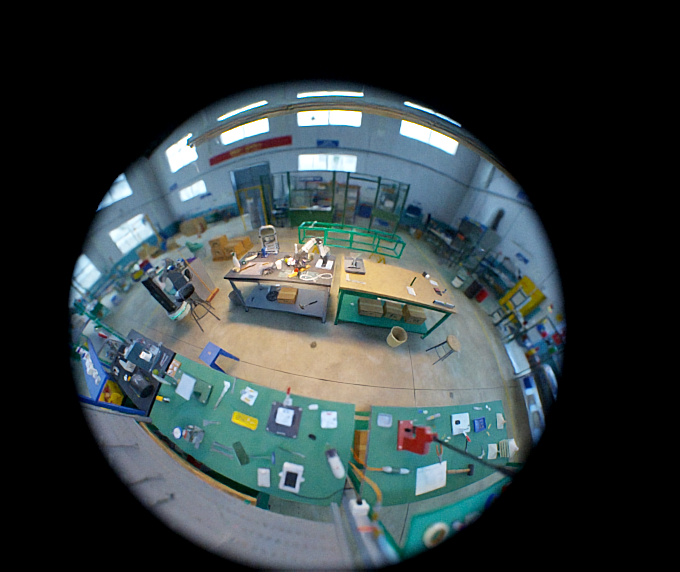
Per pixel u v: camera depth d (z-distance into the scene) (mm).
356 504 397
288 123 3026
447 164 3001
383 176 4992
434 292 1613
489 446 486
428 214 5787
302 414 832
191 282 2154
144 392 664
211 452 615
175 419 692
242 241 3612
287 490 533
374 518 247
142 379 691
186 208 7106
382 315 2205
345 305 2311
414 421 766
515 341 2033
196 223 6113
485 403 730
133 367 833
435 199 4976
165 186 4879
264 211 4588
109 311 2430
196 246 3695
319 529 274
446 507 162
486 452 471
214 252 3494
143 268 3803
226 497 345
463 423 672
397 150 3503
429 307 1537
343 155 4504
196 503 222
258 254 2027
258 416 807
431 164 3430
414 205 5769
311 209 4150
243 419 783
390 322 2125
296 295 2360
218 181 5742
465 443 582
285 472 575
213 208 7514
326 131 3387
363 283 1608
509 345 1915
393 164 4239
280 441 722
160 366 927
